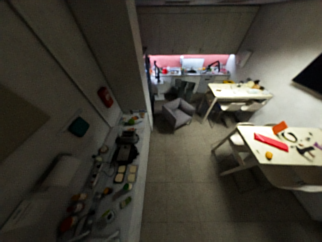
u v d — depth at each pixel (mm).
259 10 2413
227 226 1534
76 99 1004
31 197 656
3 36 547
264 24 2298
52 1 793
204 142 2560
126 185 1094
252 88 2332
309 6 1592
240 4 2305
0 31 537
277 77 2047
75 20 1001
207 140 2601
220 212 1644
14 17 589
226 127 2858
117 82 1565
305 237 1452
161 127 2919
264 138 1344
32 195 661
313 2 1550
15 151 587
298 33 1724
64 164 770
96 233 934
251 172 2045
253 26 2576
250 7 2395
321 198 1490
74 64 985
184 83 3210
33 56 673
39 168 700
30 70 657
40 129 708
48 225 750
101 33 1086
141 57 1537
